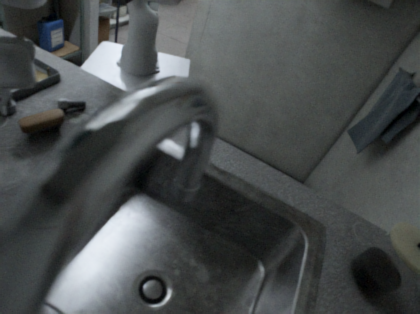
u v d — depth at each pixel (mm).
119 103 79
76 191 63
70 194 62
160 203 684
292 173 2020
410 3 1107
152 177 648
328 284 451
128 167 74
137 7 833
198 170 219
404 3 1117
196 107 107
